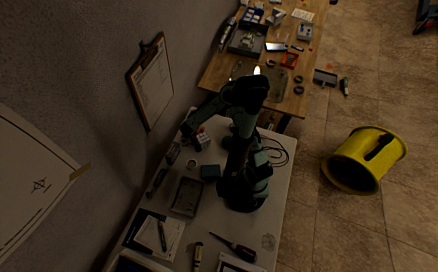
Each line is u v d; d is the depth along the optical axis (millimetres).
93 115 611
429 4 3225
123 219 1027
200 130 1192
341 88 2445
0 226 493
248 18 1654
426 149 2126
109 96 649
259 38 1571
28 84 433
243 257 925
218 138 1209
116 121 720
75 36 489
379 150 1554
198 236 955
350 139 1783
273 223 998
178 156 1140
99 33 545
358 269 1603
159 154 1192
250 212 1014
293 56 1476
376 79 2570
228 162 658
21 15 402
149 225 957
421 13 3013
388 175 1972
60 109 508
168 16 830
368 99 2413
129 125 803
